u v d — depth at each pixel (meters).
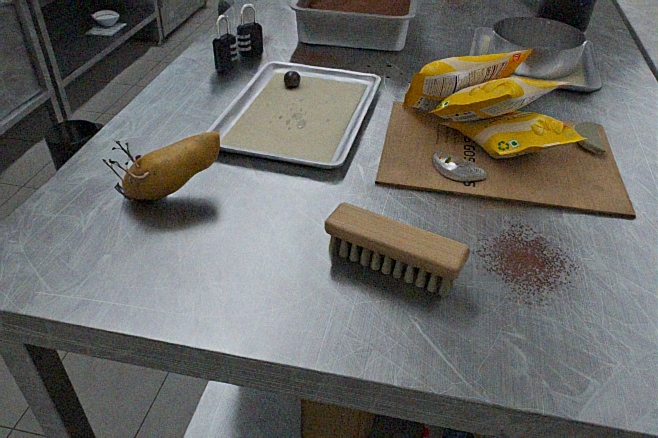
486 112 0.687
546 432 0.449
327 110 0.803
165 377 1.501
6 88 2.140
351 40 0.979
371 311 0.514
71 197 0.635
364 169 0.695
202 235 0.590
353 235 0.539
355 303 0.521
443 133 0.760
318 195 0.650
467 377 0.461
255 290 0.531
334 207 0.633
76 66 2.526
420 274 0.531
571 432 0.443
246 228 0.601
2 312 0.506
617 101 0.858
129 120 0.773
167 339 0.483
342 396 0.477
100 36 2.805
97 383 1.481
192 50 0.965
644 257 0.582
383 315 0.511
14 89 2.182
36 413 0.644
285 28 1.057
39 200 0.629
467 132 0.733
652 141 0.767
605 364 0.475
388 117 0.799
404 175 0.679
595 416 0.436
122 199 0.634
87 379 1.490
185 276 0.542
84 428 0.697
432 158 0.701
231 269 0.552
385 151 0.721
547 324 0.508
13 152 2.328
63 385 0.638
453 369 0.467
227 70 0.906
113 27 2.874
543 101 0.851
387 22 0.946
